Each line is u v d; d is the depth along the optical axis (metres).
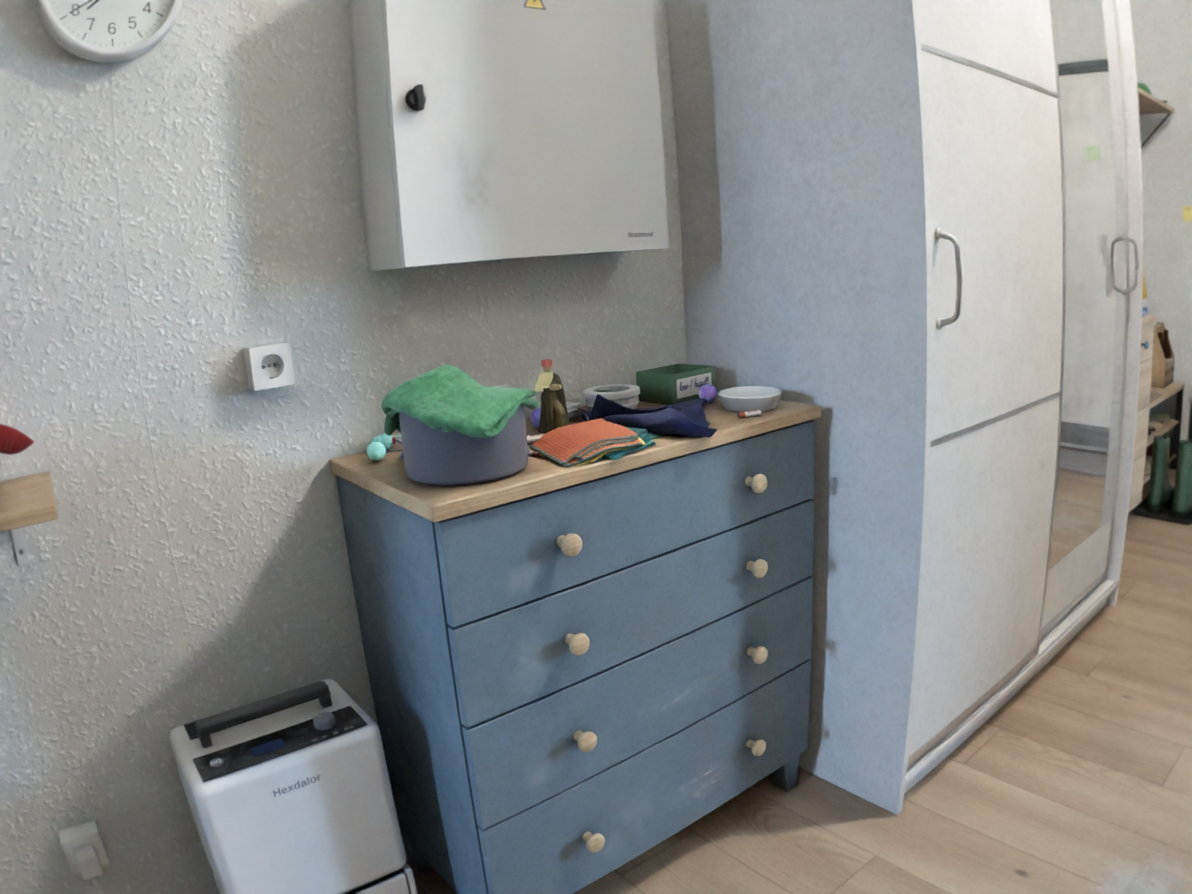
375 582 1.293
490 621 1.122
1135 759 1.589
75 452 1.093
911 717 1.515
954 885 1.336
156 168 1.103
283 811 1.101
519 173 1.321
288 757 1.105
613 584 1.252
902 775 1.539
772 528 1.471
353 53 1.249
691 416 1.372
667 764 1.395
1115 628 2.197
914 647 1.471
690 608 1.368
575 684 1.238
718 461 1.357
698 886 1.429
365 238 1.327
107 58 1.003
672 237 1.745
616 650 1.277
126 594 1.165
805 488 1.516
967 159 1.385
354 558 1.354
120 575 1.156
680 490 1.311
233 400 1.235
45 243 1.022
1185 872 1.226
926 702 1.573
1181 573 2.491
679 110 1.681
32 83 0.965
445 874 1.353
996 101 1.440
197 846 1.274
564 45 1.334
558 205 1.378
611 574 1.249
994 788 1.594
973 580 1.618
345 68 1.256
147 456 1.162
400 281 1.381
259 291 1.234
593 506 1.205
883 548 1.492
